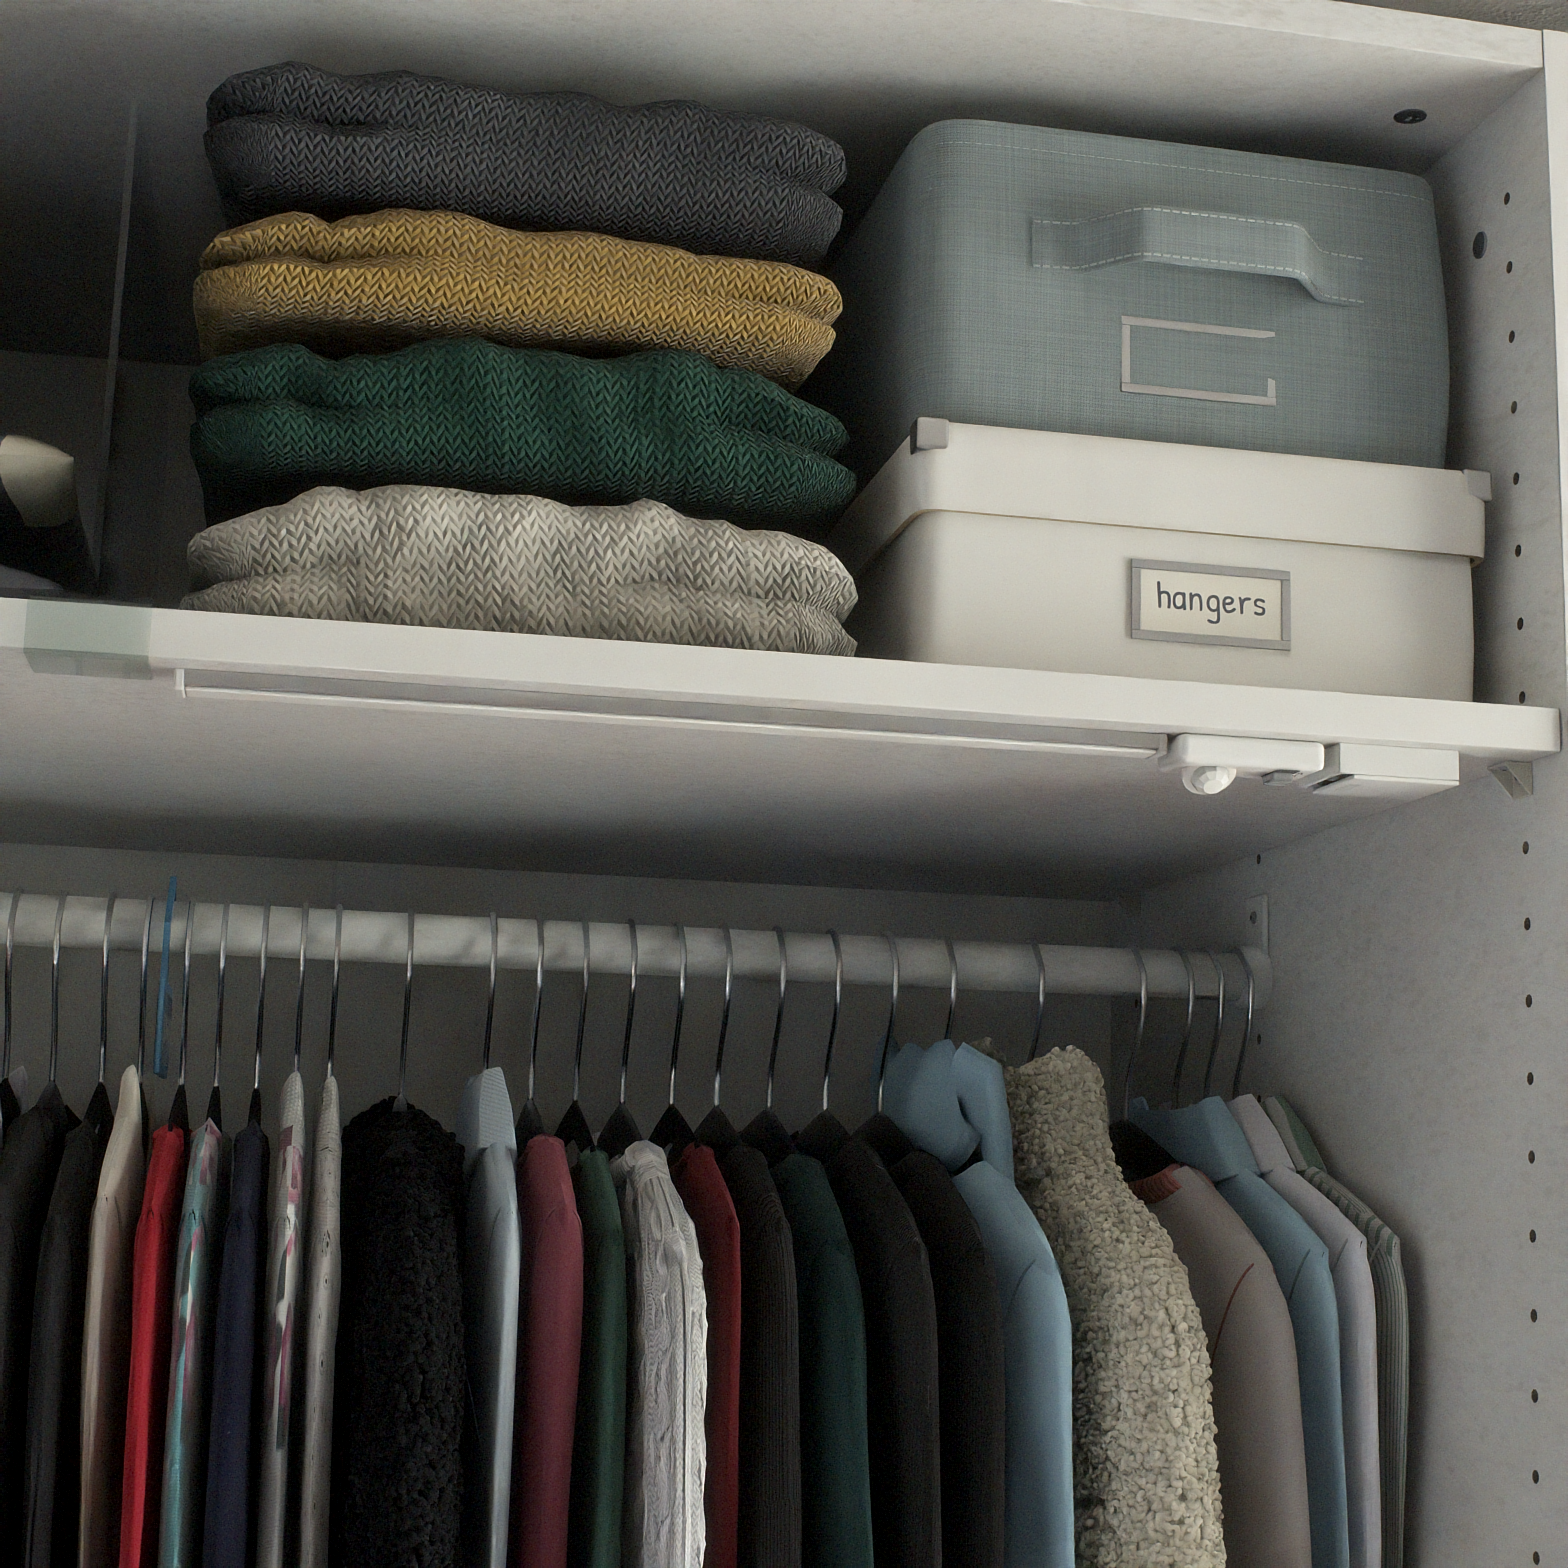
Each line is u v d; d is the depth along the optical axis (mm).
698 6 987
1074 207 1022
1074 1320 1084
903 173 1049
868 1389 1054
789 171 998
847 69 1040
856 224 1209
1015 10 982
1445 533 1014
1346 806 1119
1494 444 1043
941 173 1018
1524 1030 987
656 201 985
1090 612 981
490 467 955
